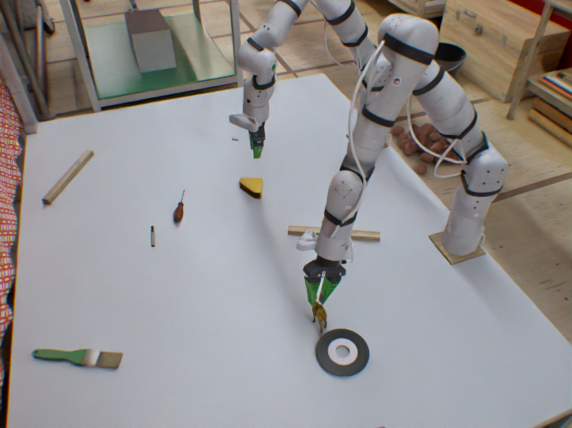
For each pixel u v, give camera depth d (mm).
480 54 3482
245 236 1382
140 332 1137
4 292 1197
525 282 2172
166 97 3382
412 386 1045
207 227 1408
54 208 1460
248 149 1707
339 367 1067
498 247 2335
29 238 1363
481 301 1220
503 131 3119
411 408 1008
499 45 3290
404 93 911
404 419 990
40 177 1572
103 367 1064
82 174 1587
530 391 1038
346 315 1183
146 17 3197
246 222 1426
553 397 1028
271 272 1283
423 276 1279
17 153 1654
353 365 1071
